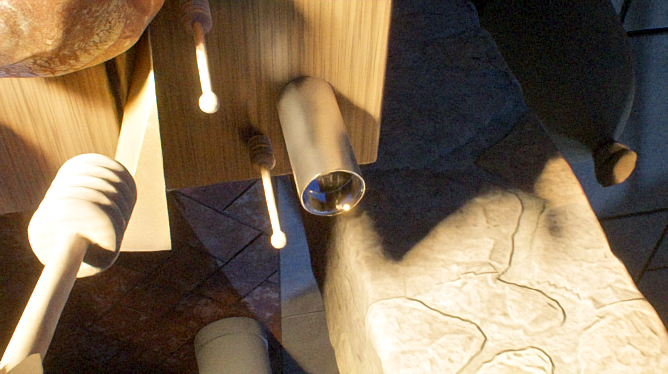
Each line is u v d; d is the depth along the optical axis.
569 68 1.342
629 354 0.879
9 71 0.444
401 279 0.944
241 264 1.994
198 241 1.890
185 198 1.768
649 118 1.924
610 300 0.932
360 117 0.643
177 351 2.228
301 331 2.295
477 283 0.937
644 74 1.801
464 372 0.866
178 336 2.172
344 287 1.078
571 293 0.940
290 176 1.506
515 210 1.029
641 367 0.868
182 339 2.187
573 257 0.976
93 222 0.168
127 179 0.189
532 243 0.994
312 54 0.584
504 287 0.936
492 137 1.129
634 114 1.900
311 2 0.549
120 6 0.427
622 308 0.921
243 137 0.631
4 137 0.577
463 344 0.882
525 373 0.860
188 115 0.601
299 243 1.982
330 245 1.164
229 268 1.995
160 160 0.513
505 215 1.023
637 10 1.649
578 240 0.996
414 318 0.905
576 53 1.344
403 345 0.877
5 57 0.425
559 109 1.372
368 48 0.591
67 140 0.593
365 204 1.029
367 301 0.935
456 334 0.891
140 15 0.452
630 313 0.917
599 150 1.352
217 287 2.044
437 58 1.247
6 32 0.405
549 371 0.865
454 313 0.919
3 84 0.543
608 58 1.345
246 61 0.575
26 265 1.817
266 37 0.563
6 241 1.743
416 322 0.901
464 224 1.010
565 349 0.892
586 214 1.025
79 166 0.182
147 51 0.507
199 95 0.589
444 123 1.132
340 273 1.100
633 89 1.407
